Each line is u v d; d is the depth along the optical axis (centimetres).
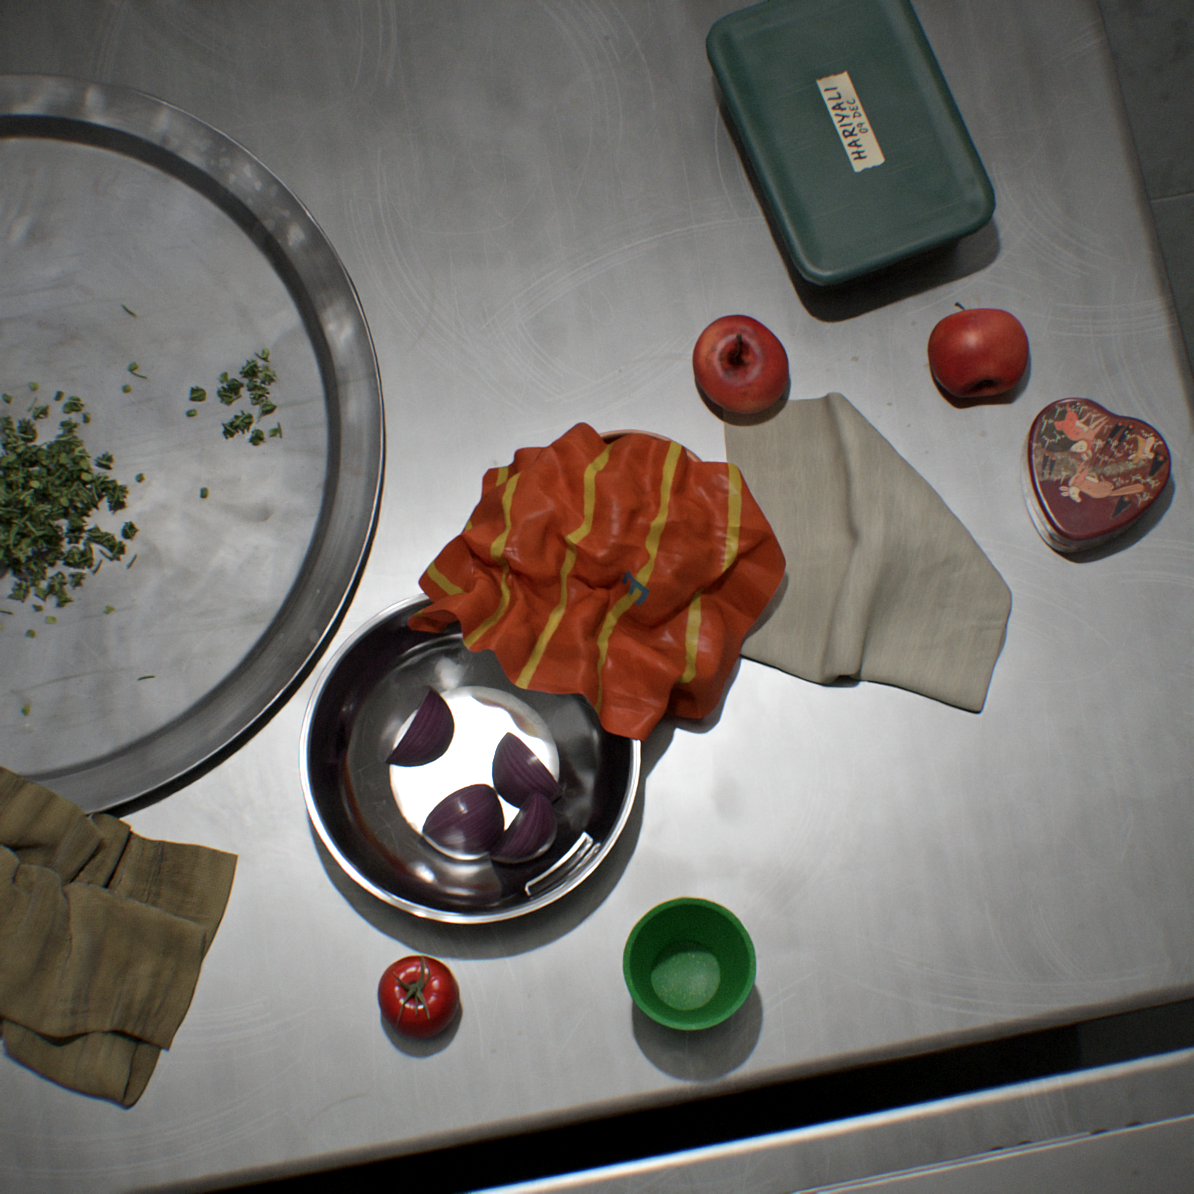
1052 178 212.6
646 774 203.9
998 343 203.7
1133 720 204.7
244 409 208.9
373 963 201.3
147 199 212.0
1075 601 206.3
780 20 206.0
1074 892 202.3
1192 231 306.0
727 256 211.3
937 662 204.9
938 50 214.5
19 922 198.1
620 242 211.6
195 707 204.3
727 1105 288.1
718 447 208.5
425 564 206.8
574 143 213.1
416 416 208.9
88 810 200.5
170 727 203.2
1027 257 211.4
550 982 201.0
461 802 200.0
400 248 211.5
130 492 207.7
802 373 209.6
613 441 206.5
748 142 204.0
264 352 209.0
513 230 211.7
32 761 203.8
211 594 206.2
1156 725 204.6
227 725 202.0
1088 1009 200.6
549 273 211.1
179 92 213.9
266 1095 199.5
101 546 206.9
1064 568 206.8
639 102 213.7
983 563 205.2
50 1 215.3
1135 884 202.4
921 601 205.4
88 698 204.7
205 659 205.3
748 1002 200.8
